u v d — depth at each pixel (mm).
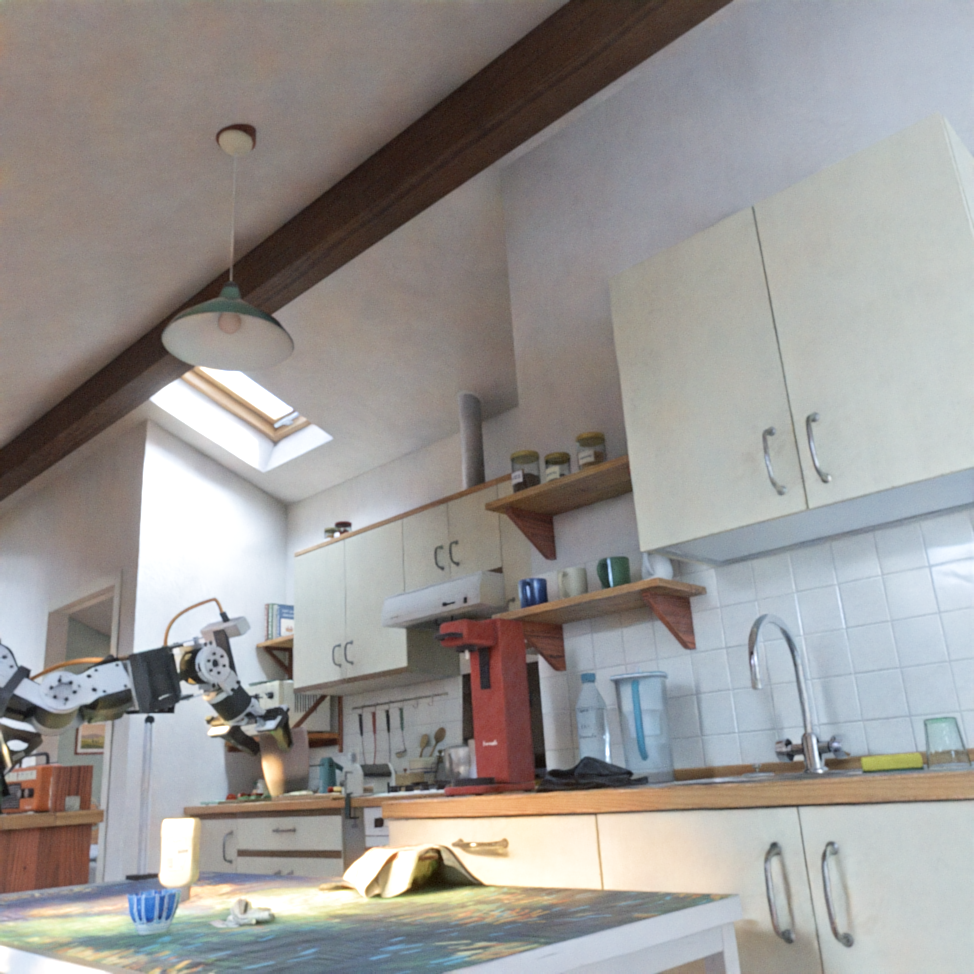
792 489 1773
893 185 1742
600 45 2421
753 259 1934
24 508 5989
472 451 4061
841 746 1818
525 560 3520
